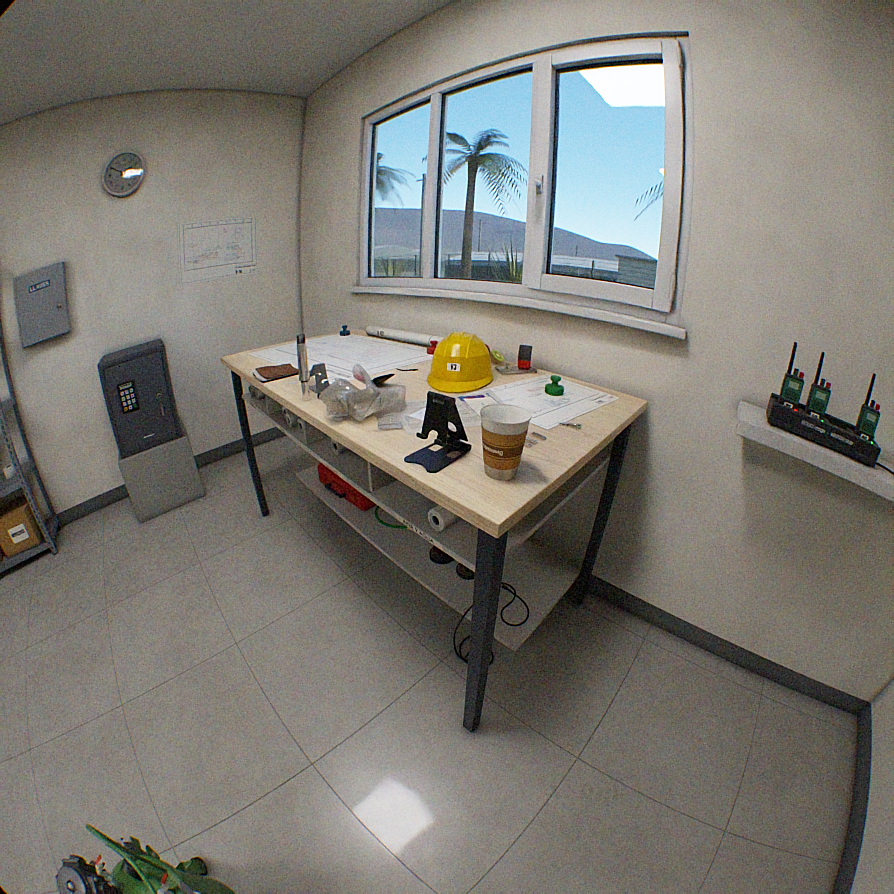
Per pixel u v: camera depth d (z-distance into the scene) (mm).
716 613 1156
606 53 745
